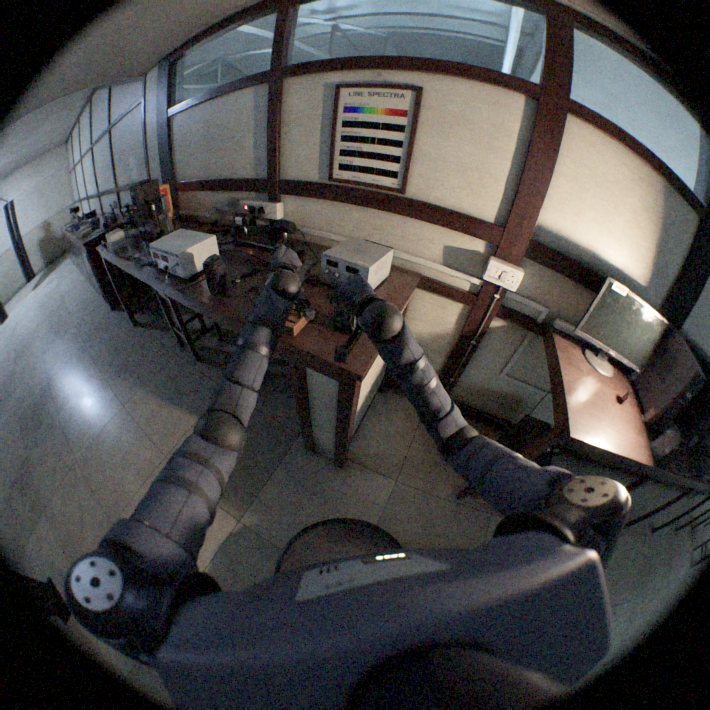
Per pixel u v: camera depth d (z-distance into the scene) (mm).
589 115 355
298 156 969
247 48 1575
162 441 1169
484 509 1087
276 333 445
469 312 1113
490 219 822
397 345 415
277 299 451
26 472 522
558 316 899
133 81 737
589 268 704
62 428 951
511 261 859
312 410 960
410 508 1104
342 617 80
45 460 708
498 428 1458
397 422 1481
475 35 973
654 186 344
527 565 98
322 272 895
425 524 1040
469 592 81
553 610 53
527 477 237
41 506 454
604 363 727
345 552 743
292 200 1138
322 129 845
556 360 754
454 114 623
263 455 1242
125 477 934
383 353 426
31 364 1179
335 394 805
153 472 1019
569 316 870
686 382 343
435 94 595
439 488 1187
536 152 563
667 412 420
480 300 1026
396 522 1047
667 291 507
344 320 718
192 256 858
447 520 1053
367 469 1252
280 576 204
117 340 1669
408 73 568
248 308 789
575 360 746
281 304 452
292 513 1037
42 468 651
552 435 606
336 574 164
